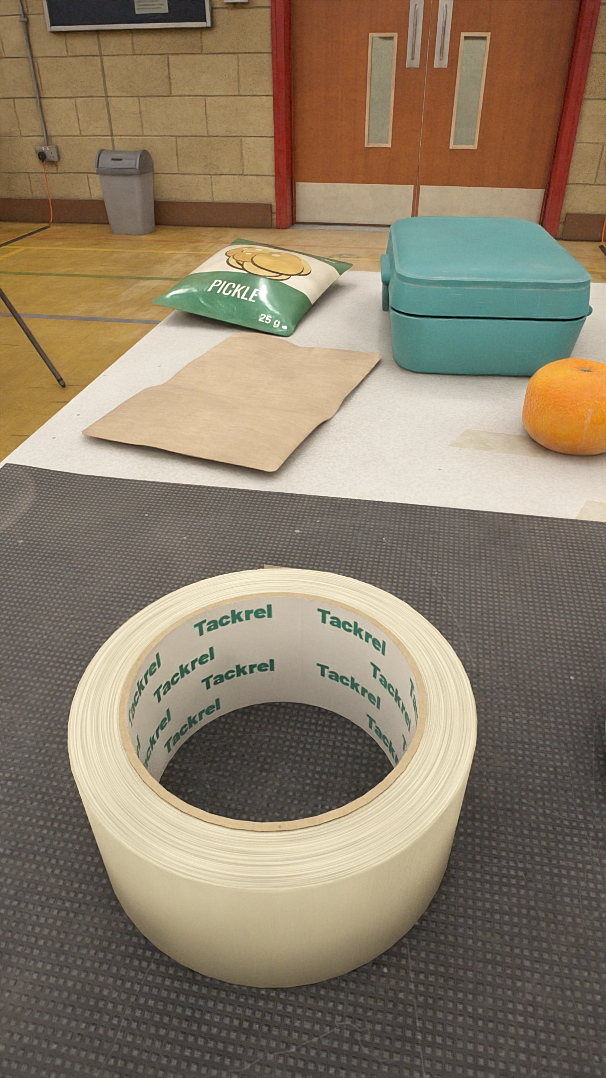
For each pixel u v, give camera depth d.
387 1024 0.154
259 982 0.158
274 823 0.144
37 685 0.240
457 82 4.061
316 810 0.199
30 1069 0.147
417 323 0.459
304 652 0.218
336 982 0.161
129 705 0.174
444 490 0.355
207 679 0.215
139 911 0.160
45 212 4.802
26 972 0.163
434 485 0.359
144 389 0.446
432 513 0.329
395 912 0.156
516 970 0.163
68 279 3.537
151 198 4.440
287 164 4.372
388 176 4.435
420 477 0.366
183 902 0.141
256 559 0.300
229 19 3.950
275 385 0.458
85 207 4.730
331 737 0.221
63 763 0.213
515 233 0.533
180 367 0.500
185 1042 0.151
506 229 0.546
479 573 0.291
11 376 2.436
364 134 4.319
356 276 0.710
